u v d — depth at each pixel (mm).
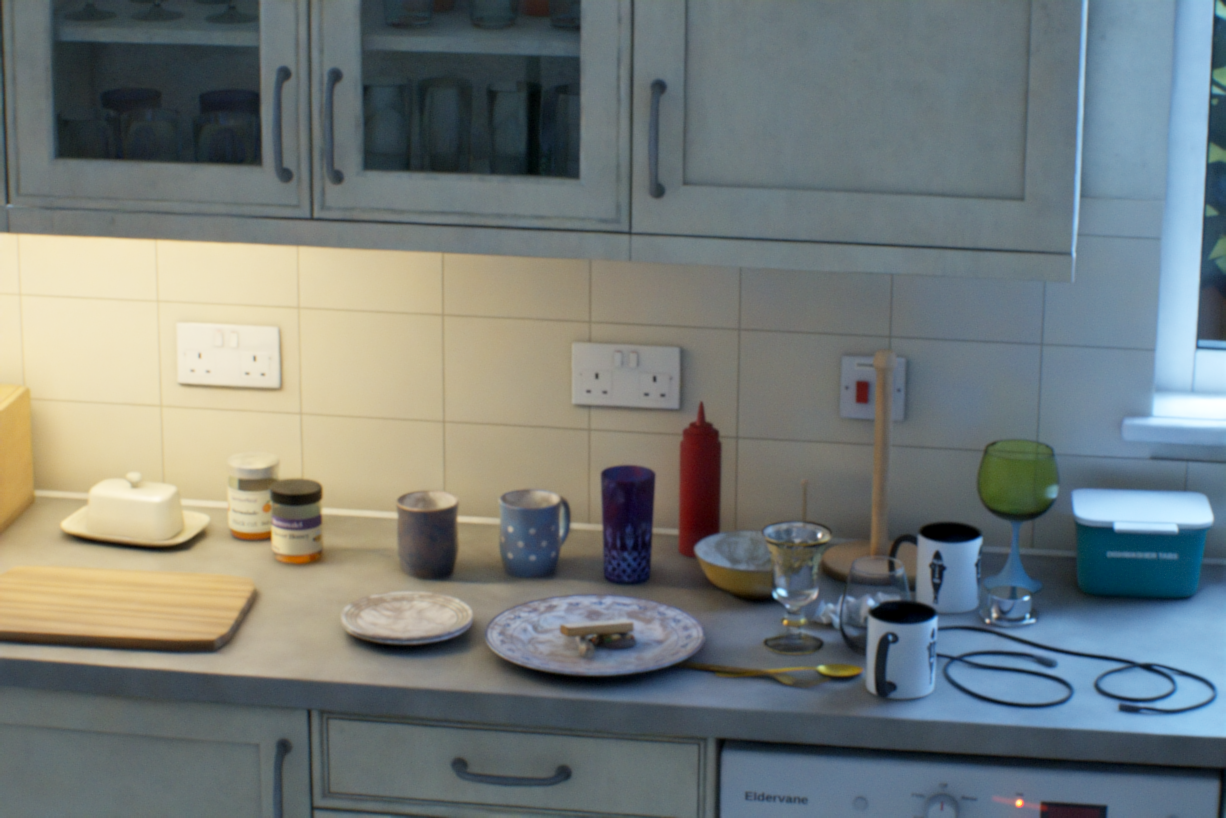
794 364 4283
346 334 4367
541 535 4179
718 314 4280
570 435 4358
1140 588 4129
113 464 4472
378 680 3845
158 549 4287
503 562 4215
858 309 4249
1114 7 4095
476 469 4392
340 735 3903
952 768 3780
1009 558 4170
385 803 3920
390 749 3898
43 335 4435
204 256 4366
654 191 3891
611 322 4305
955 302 4226
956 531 4129
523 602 4109
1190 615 4078
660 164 3912
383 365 4371
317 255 4342
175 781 3963
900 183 3882
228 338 4384
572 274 4295
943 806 3770
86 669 3887
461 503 4409
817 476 4322
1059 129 3826
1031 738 3726
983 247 3880
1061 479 4271
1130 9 4092
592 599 4068
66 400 4456
